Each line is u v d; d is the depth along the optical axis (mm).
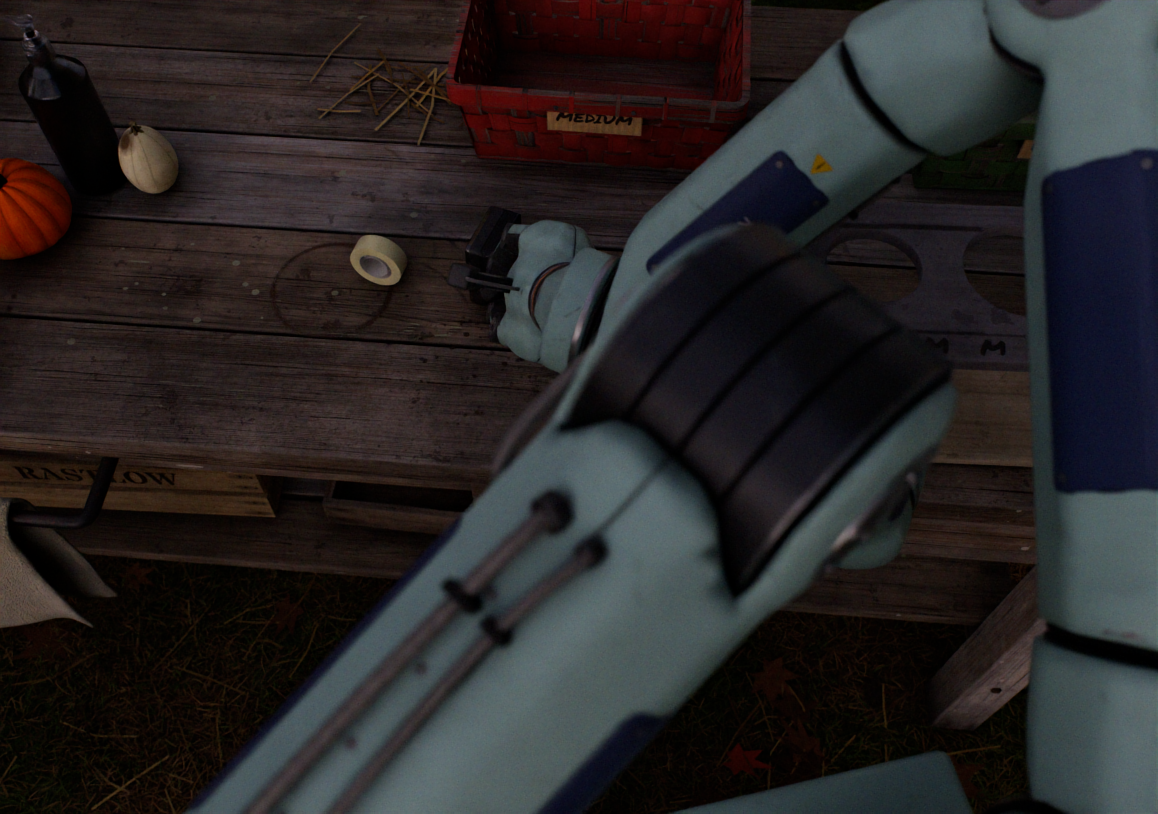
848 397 295
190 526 1582
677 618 310
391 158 1208
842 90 537
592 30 1266
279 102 1259
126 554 1568
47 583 1158
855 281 1106
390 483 1160
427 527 1554
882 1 2609
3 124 1243
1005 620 1394
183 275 1119
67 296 1105
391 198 1175
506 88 1093
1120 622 399
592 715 312
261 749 343
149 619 1774
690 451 308
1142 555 398
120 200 1177
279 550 1559
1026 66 461
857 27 534
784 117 567
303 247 1138
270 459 1015
